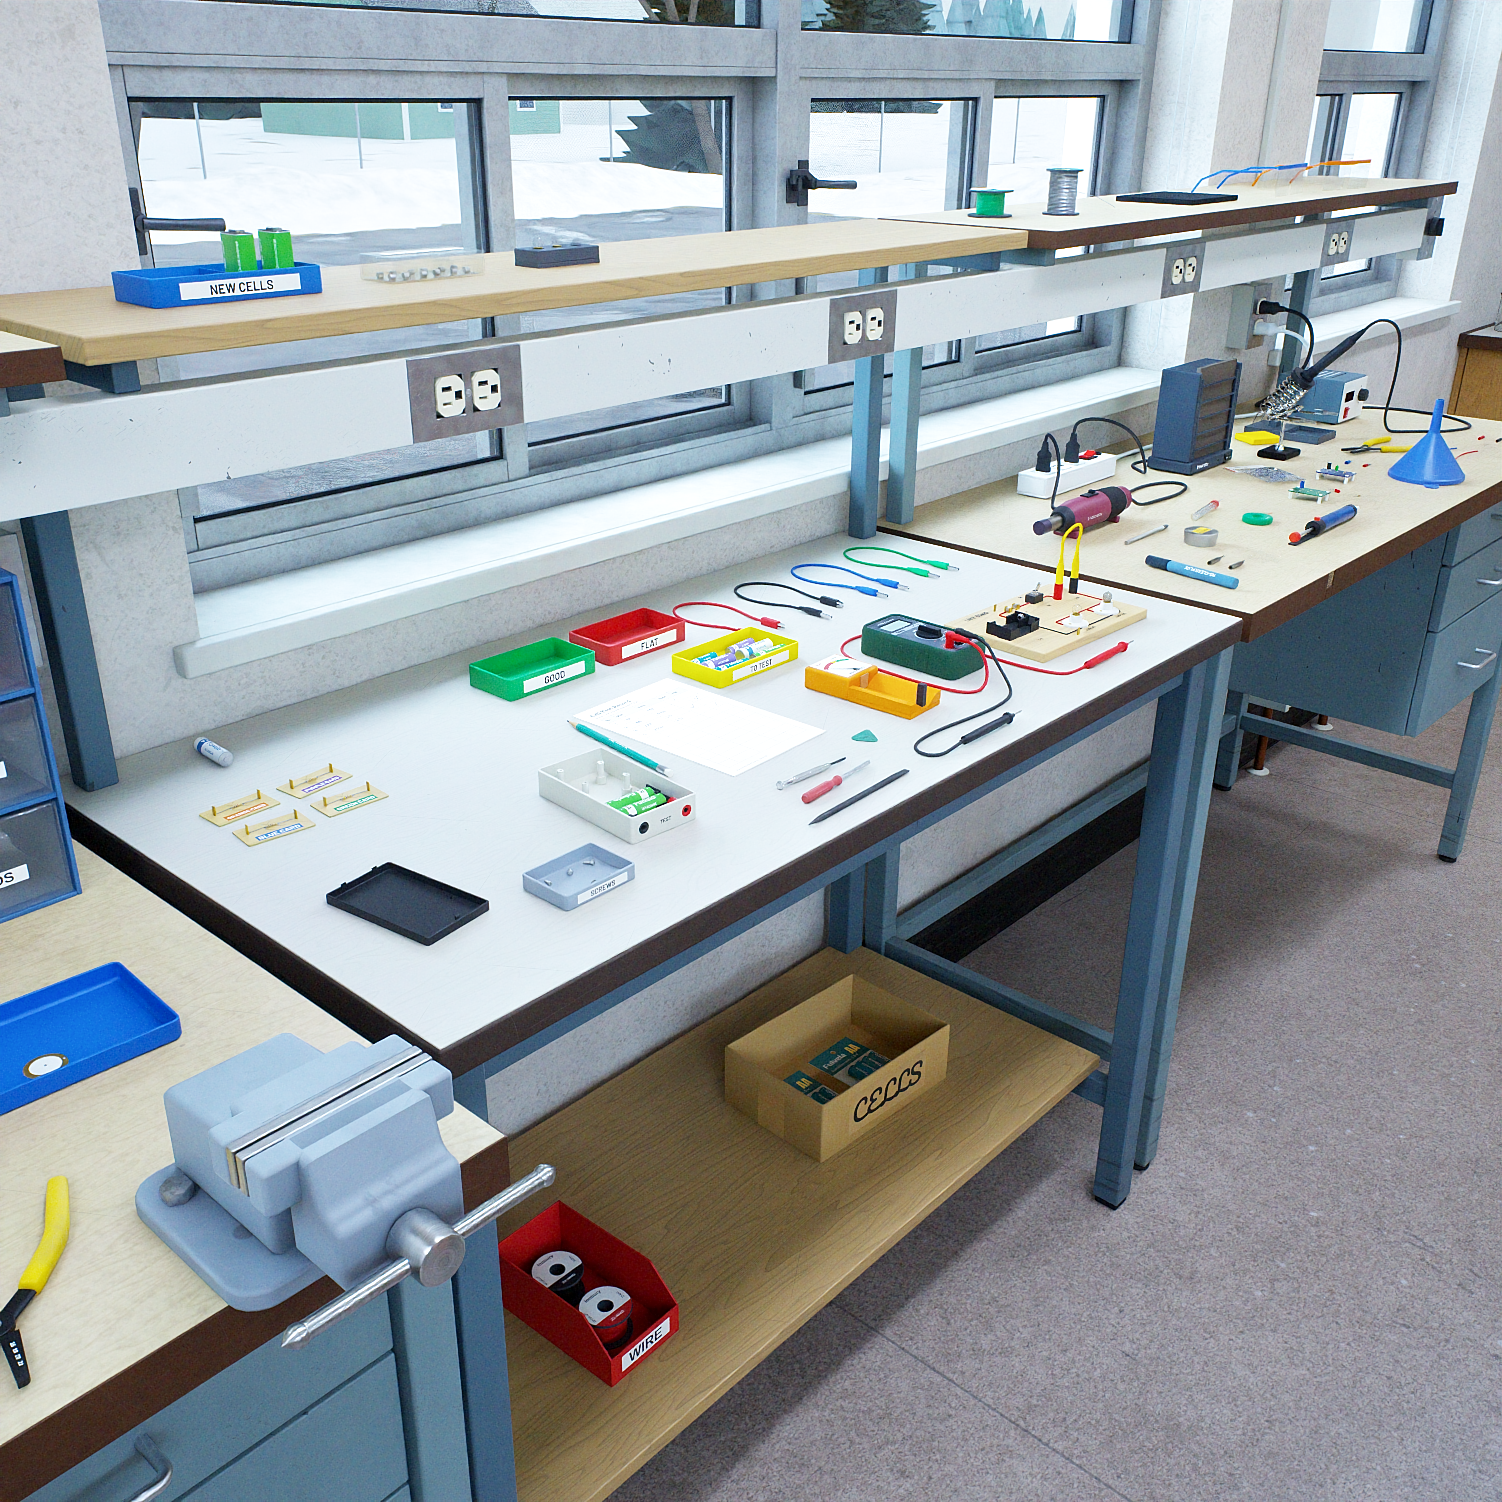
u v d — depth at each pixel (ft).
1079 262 6.336
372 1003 3.354
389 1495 3.247
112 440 3.452
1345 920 9.473
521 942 3.594
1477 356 12.645
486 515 5.911
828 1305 6.452
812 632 5.651
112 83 4.431
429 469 5.706
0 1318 2.471
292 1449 2.969
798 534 6.743
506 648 5.466
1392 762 10.249
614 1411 5.053
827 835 4.119
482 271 4.548
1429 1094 7.847
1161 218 6.542
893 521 7.069
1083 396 8.418
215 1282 2.526
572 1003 3.473
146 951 3.548
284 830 4.111
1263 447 8.605
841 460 6.949
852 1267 5.671
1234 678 9.317
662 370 4.693
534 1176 2.579
